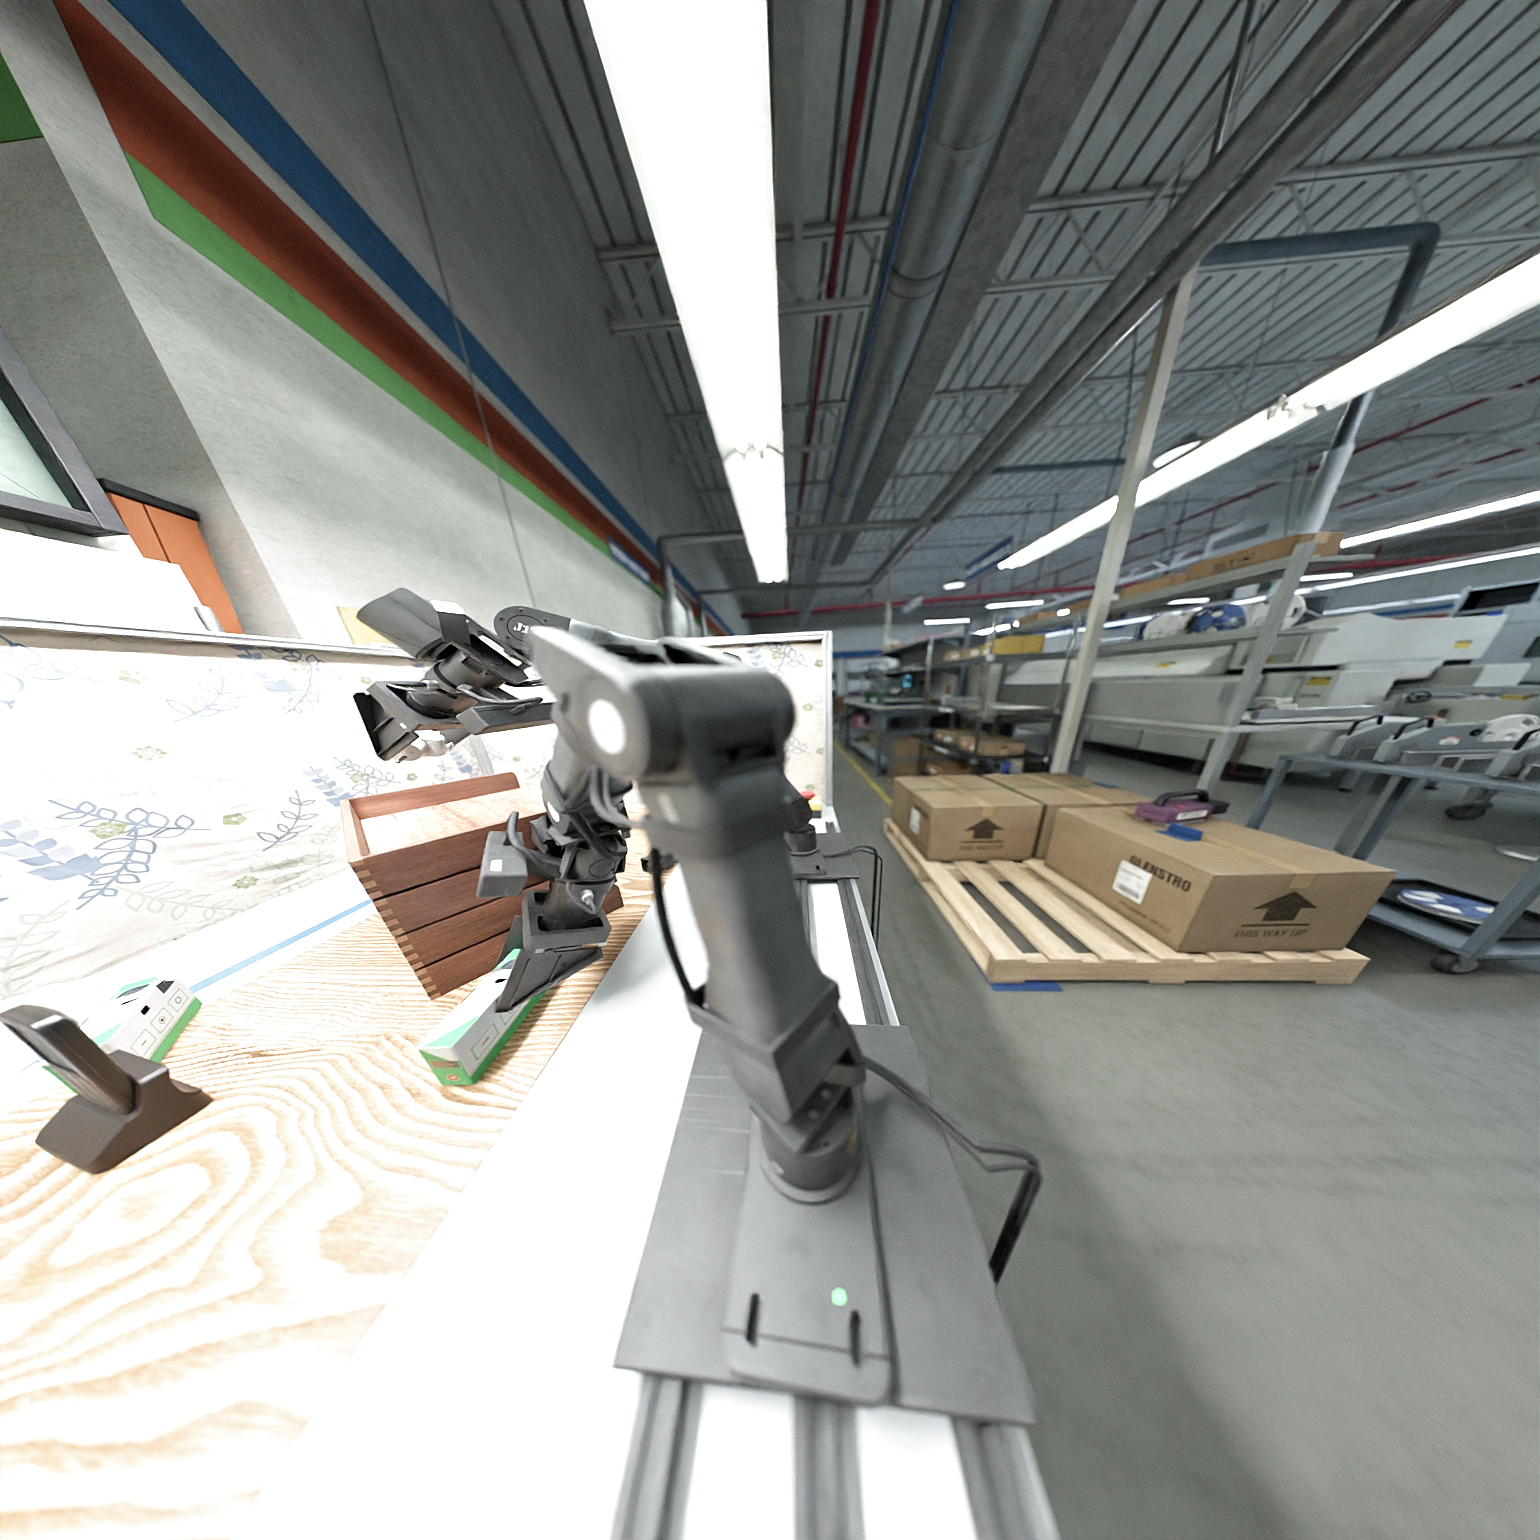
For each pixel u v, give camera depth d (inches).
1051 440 213.78
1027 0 47.50
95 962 18.53
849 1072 8.87
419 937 15.07
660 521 163.23
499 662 15.93
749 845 6.52
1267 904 39.64
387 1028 14.60
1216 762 57.08
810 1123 8.19
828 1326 6.76
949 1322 6.93
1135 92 86.12
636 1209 9.21
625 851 14.55
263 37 37.63
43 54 25.82
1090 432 207.02
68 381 30.87
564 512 87.73
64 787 17.91
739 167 34.67
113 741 19.24
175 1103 11.43
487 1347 7.34
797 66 80.46
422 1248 8.68
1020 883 58.19
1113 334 61.51
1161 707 64.75
